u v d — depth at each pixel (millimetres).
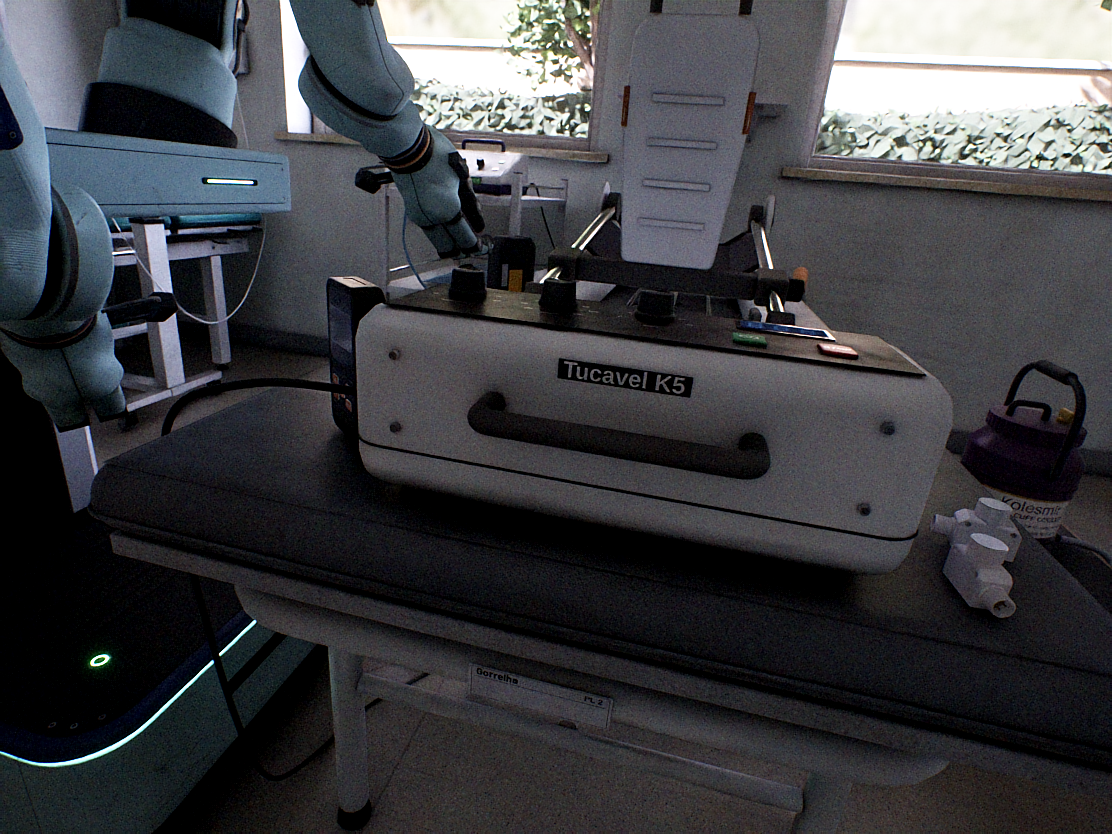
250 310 2745
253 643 783
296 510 369
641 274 578
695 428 309
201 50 745
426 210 644
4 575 792
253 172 770
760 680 317
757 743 370
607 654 348
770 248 2141
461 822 789
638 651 329
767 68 1969
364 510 368
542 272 1448
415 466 357
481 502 388
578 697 389
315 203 2500
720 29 470
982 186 1902
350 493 385
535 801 825
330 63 491
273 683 842
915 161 2113
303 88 515
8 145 289
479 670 402
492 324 329
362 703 716
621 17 2021
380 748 882
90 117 693
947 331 2090
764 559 352
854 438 291
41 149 311
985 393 2124
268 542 366
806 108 1978
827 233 2082
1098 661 291
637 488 327
